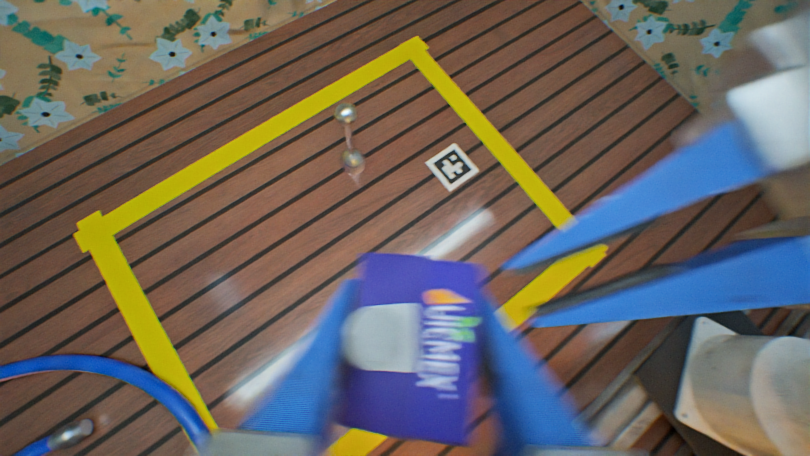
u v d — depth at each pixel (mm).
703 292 63
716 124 67
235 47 524
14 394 367
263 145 479
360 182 473
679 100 560
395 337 80
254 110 495
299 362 70
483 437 390
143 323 399
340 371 75
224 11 468
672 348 390
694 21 492
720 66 497
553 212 481
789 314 462
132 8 396
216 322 406
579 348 428
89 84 434
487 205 477
